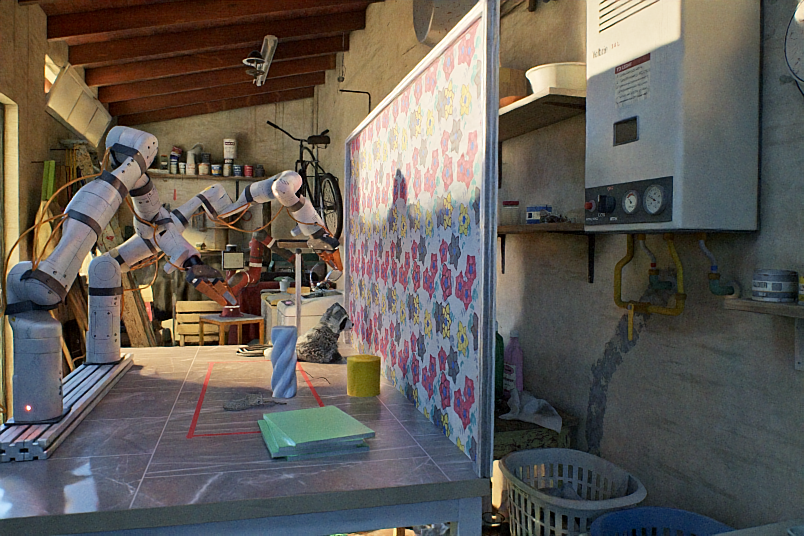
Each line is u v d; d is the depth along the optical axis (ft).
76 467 3.673
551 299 7.400
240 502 3.256
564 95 5.951
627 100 4.829
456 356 4.193
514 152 8.302
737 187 4.464
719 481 4.916
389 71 14.109
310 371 6.585
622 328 6.114
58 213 11.531
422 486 3.509
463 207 4.065
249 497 3.285
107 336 6.150
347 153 8.457
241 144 23.372
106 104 19.521
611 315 6.285
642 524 4.854
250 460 3.852
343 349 7.989
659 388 5.600
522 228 6.765
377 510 3.481
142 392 5.559
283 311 13.584
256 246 17.256
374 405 5.218
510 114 6.847
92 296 6.093
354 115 17.540
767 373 4.491
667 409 5.498
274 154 23.755
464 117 4.048
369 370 5.503
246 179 22.881
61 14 12.369
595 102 5.238
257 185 6.419
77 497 3.238
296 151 24.005
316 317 13.521
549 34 7.429
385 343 6.302
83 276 15.848
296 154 24.009
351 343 8.301
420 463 3.836
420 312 5.053
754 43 4.474
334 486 3.454
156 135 22.451
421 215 5.030
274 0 13.639
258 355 7.406
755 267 4.598
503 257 8.603
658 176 4.497
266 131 23.636
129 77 16.450
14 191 10.610
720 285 4.922
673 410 5.425
